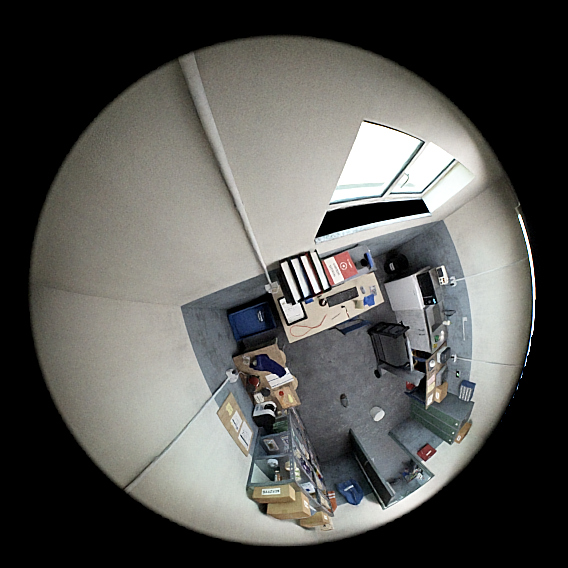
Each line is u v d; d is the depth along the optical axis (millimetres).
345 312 1894
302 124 192
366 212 886
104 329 381
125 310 561
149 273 499
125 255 325
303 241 845
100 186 101
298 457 1153
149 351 648
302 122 187
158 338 770
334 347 2560
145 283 550
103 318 392
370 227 871
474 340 1020
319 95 119
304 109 154
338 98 123
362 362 2515
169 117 88
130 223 244
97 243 202
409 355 1657
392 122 158
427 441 1136
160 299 819
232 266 828
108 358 349
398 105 94
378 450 2141
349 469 1641
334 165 334
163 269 532
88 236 160
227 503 273
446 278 1397
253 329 2387
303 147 257
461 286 1284
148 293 657
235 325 2384
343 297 1896
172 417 552
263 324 2396
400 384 2420
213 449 656
